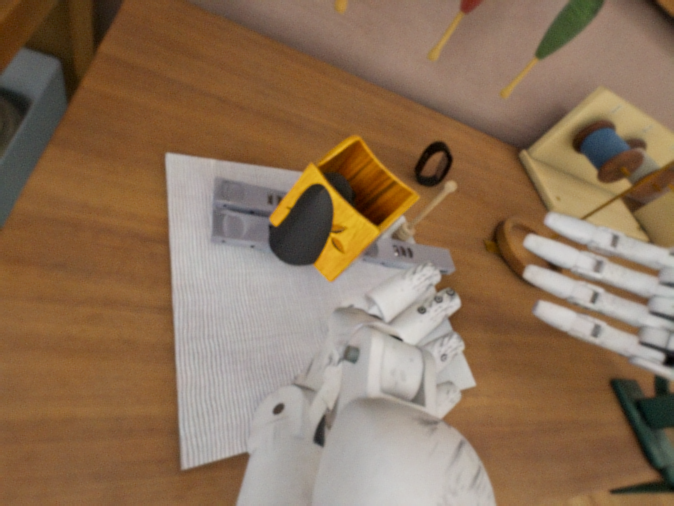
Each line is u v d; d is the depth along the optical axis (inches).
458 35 25.47
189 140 15.44
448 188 15.03
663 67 29.32
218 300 12.03
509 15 24.67
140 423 9.37
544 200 29.55
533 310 8.94
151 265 11.75
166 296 11.43
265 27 23.76
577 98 31.06
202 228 13.24
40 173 11.69
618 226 32.79
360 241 12.11
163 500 8.76
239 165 15.83
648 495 62.12
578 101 31.33
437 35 25.33
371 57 26.19
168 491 8.90
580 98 31.09
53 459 8.27
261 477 3.22
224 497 9.35
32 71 22.76
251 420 10.52
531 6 24.32
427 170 23.64
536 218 27.45
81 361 9.50
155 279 11.56
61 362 9.29
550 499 14.11
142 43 17.40
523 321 19.55
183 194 13.66
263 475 3.23
